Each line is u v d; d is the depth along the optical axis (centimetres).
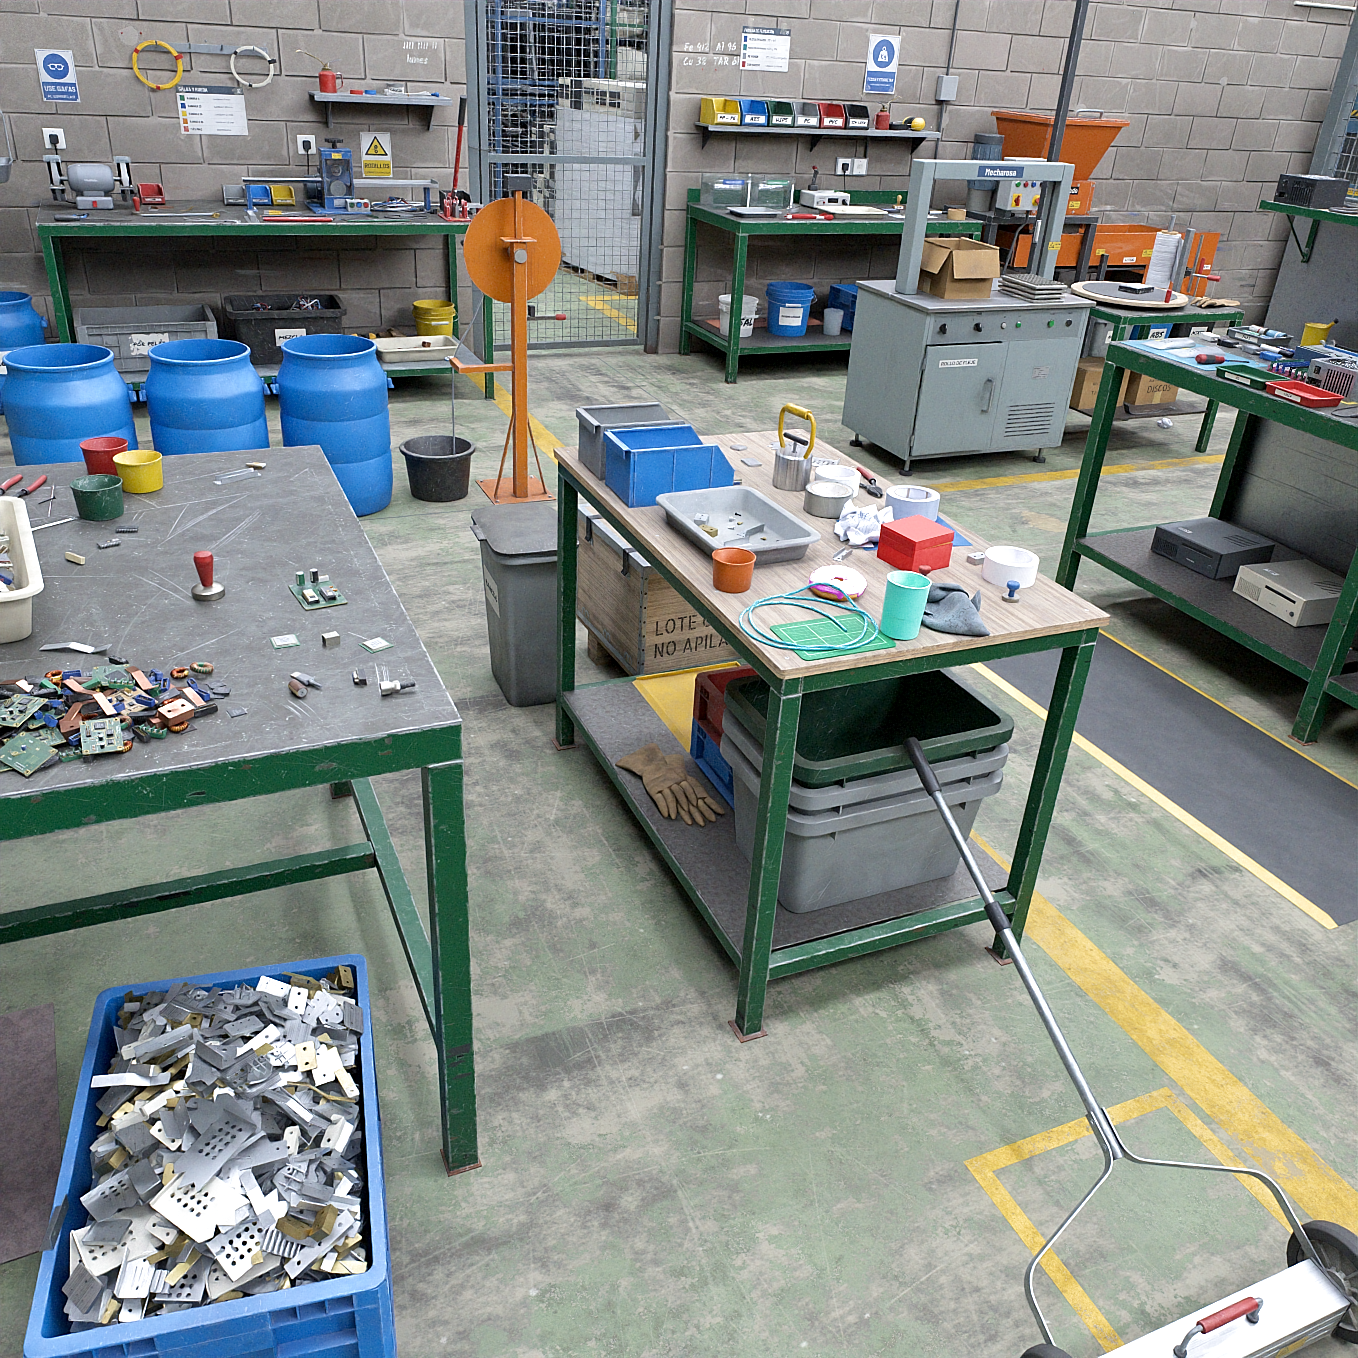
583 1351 172.6
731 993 239.0
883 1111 214.7
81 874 259.9
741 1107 213.7
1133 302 542.4
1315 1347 179.6
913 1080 221.6
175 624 177.2
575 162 643.8
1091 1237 194.2
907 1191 200.0
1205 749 333.6
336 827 280.2
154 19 536.0
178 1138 149.0
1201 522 410.2
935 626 203.4
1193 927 265.8
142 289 584.1
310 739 151.4
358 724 155.2
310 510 220.8
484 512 326.7
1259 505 429.4
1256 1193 203.6
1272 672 381.2
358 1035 176.3
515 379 457.3
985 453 572.7
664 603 321.4
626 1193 196.5
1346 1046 235.8
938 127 714.8
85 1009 225.3
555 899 261.6
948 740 224.0
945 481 531.9
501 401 603.6
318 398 426.2
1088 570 448.6
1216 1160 209.3
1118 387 390.7
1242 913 271.2
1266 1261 192.1
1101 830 297.2
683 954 248.4
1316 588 363.3
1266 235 861.8
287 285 609.8
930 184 494.8
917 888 244.7
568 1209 193.2
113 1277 141.4
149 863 264.5
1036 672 369.4
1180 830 299.2
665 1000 236.2
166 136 558.5
